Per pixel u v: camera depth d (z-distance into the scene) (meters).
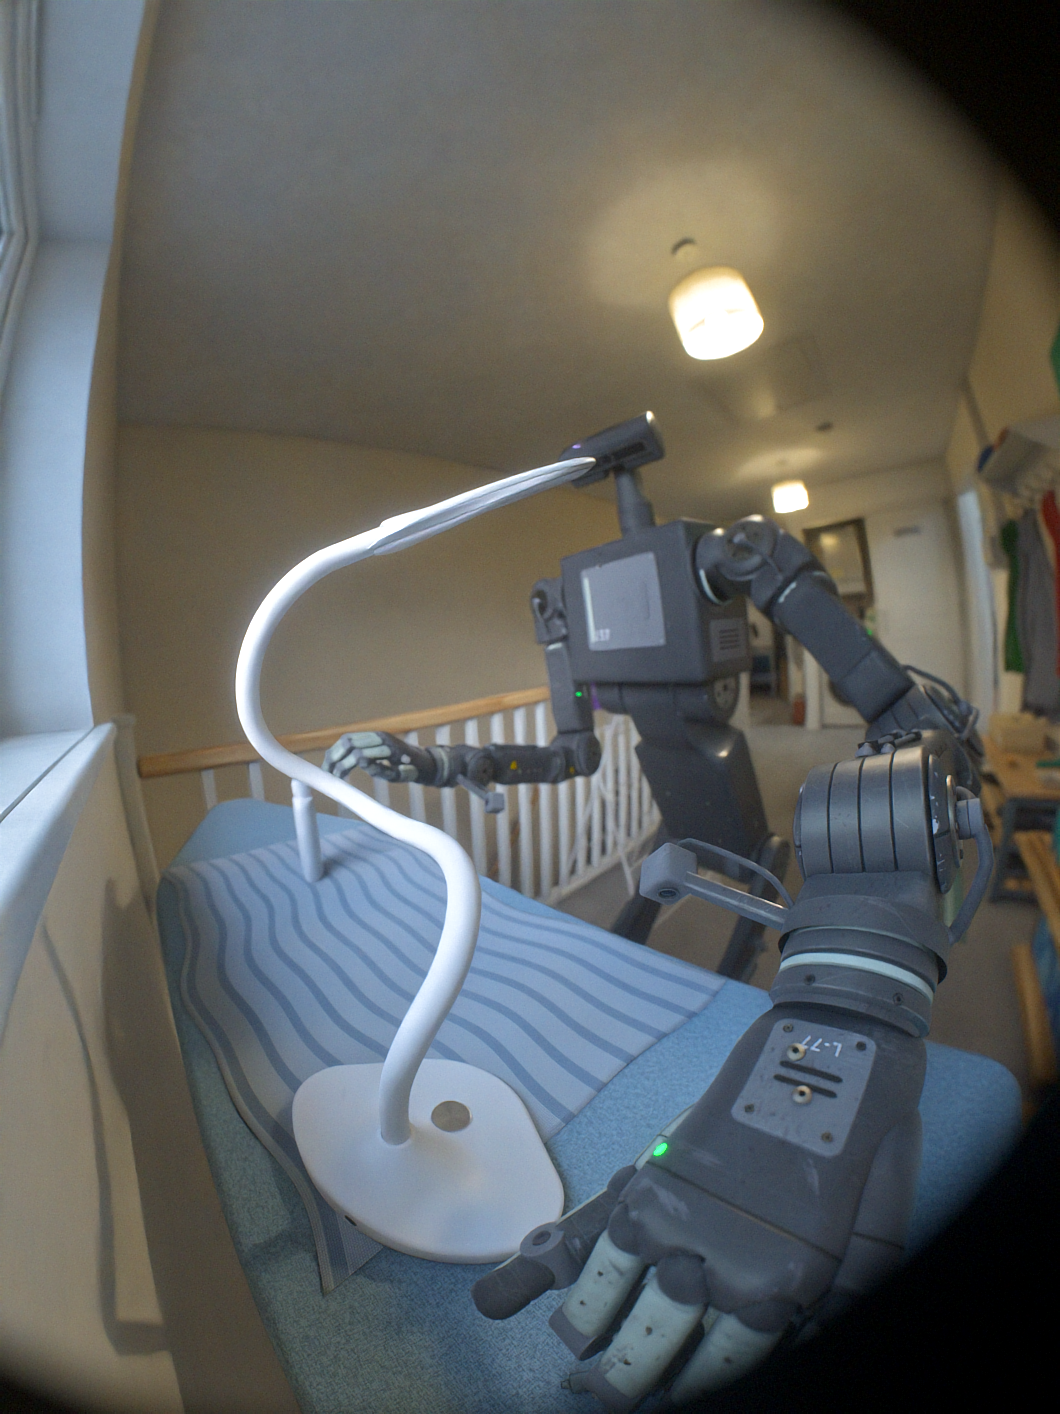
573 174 0.731
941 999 0.503
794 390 1.578
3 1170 0.066
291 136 0.635
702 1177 0.058
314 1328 0.070
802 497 2.422
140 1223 0.130
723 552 0.476
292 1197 0.139
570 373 1.723
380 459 2.455
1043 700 0.649
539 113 0.569
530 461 2.760
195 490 1.944
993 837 0.836
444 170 0.755
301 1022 0.284
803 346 1.230
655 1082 0.177
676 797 0.734
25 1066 0.115
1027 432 0.502
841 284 0.841
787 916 0.118
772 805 2.050
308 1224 0.124
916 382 1.203
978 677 1.767
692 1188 0.056
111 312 0.873
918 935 0.069
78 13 0.184
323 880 0.534
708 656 0.525
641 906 0.814
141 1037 0.376
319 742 1.215
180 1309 0.097
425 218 0.918
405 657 2.464
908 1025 0.057
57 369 0.593
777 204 0.644
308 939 0.403
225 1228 0.314
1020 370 0.520
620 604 0.652
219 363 1.498
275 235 0.937
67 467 0.610
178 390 1.620
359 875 0.540
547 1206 0.113
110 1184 0.128
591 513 3.486
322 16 0.359
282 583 0.240
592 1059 0.209
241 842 0.683
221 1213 0.341
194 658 1.920
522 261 1.077
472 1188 0.130
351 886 0.512
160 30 0.330
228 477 2.024
